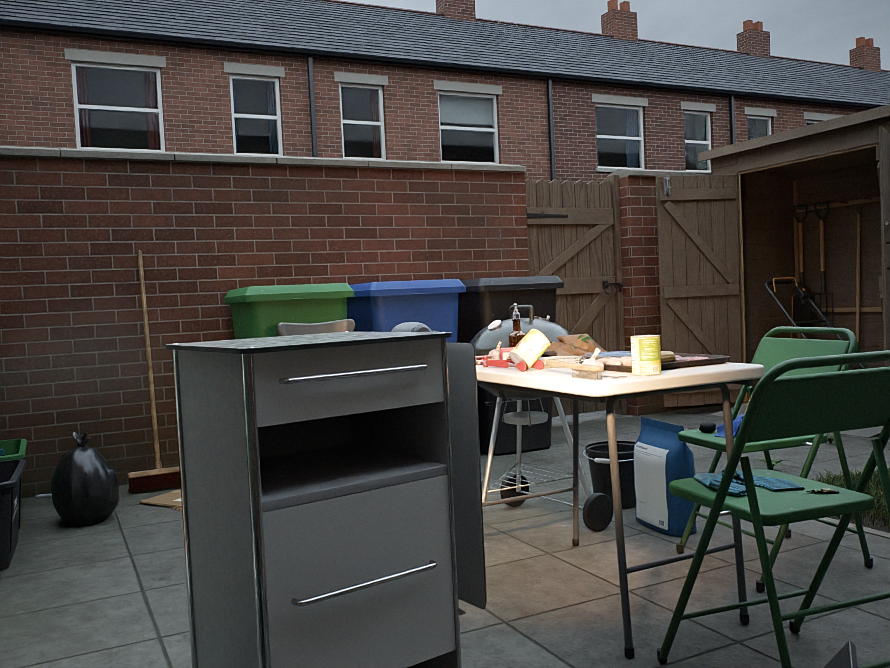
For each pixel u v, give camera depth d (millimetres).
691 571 1886
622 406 6153
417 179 5249
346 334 1796
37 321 4289
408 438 1759
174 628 2415
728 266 6029
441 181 5326
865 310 6123
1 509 3021
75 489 3574
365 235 5098
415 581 1606
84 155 4346
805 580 2562
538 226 5813
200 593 1674
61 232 4332
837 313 6376
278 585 1431
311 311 4209
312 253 4948
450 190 5356
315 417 1471
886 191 4479
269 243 4829
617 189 6089
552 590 2579
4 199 4210
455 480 1799
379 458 1754
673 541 3021
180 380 1687
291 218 4885
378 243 5138
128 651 2266
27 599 2725
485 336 3196
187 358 1643
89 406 4410
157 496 4091
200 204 4648
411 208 5234
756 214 6470
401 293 4407
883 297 4415
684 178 5940
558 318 5906
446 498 1650
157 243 4549
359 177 5072
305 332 3959
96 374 4423
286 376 1436
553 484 4019
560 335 3163
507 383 2352
